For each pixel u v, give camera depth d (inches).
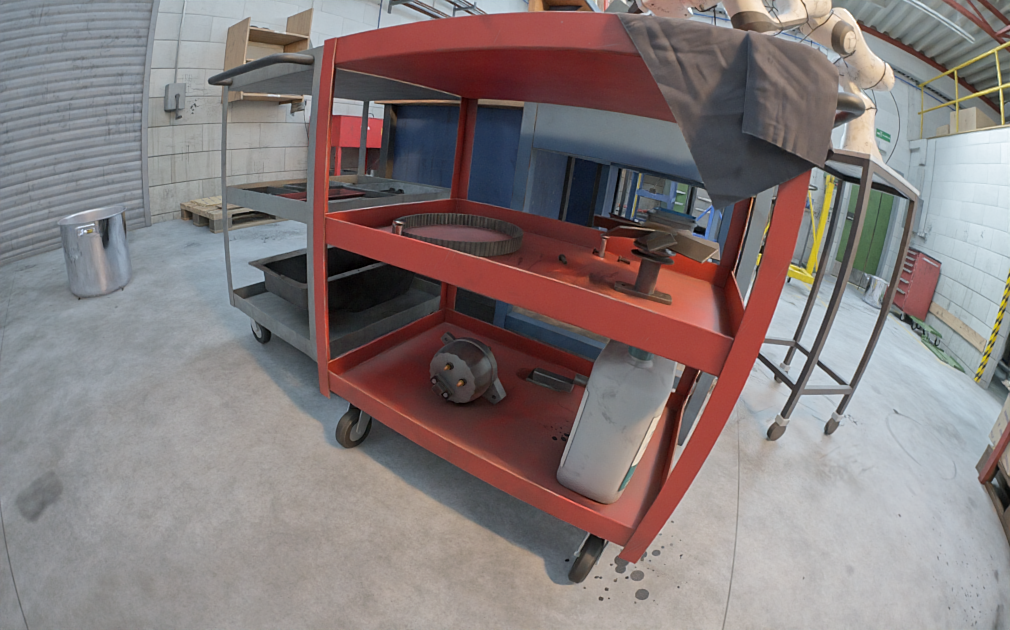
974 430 29.76
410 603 20.92
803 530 24.16
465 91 31.77
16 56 43.72
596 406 21.42
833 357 62.30
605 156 34.20
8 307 44.02
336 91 41.73
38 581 12.37
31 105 55.20
